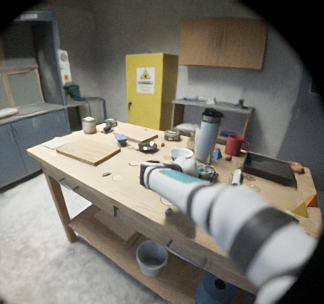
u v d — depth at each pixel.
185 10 2.027
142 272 0.965
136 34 2.583
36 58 2.193
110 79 3.292
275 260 0.127
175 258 1.044
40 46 2.030
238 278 0.441
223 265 0.455
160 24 2.304
